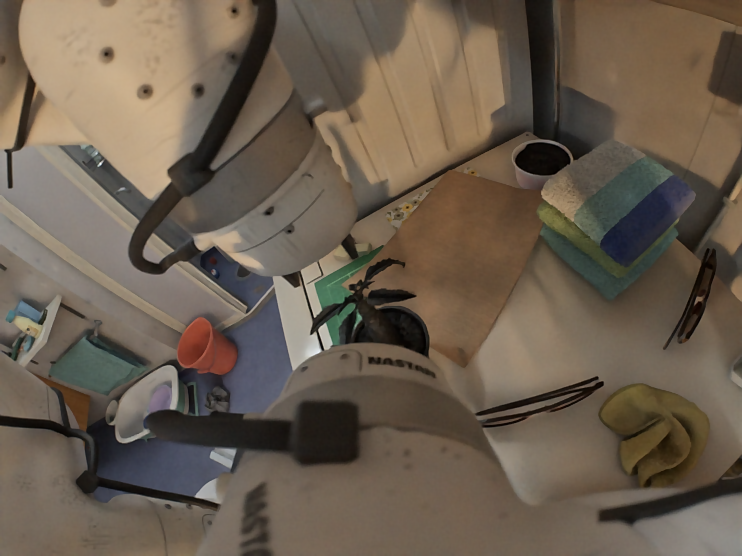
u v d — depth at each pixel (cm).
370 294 21.8
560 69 40.8
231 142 8.5
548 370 30.8
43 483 9.7
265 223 12.4
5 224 74.6
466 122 49.6
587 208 28.7
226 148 8.5
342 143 44.9
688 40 21.3
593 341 30.3
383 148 48.1
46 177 77.8
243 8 7.1
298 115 10.4
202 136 7.6
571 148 56.3
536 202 41.5
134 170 8.0
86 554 8.7
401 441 5.3
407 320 32.2
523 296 36.7
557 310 34.0
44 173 76.5
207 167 8.3
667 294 28.9
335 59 35.5
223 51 7.0
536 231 38.3
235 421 5.4
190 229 10.9
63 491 10.4
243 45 7.4
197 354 159.7
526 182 44.2
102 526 10.7
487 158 52.9
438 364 36.1
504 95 47.9
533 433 27.8
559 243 35.8
